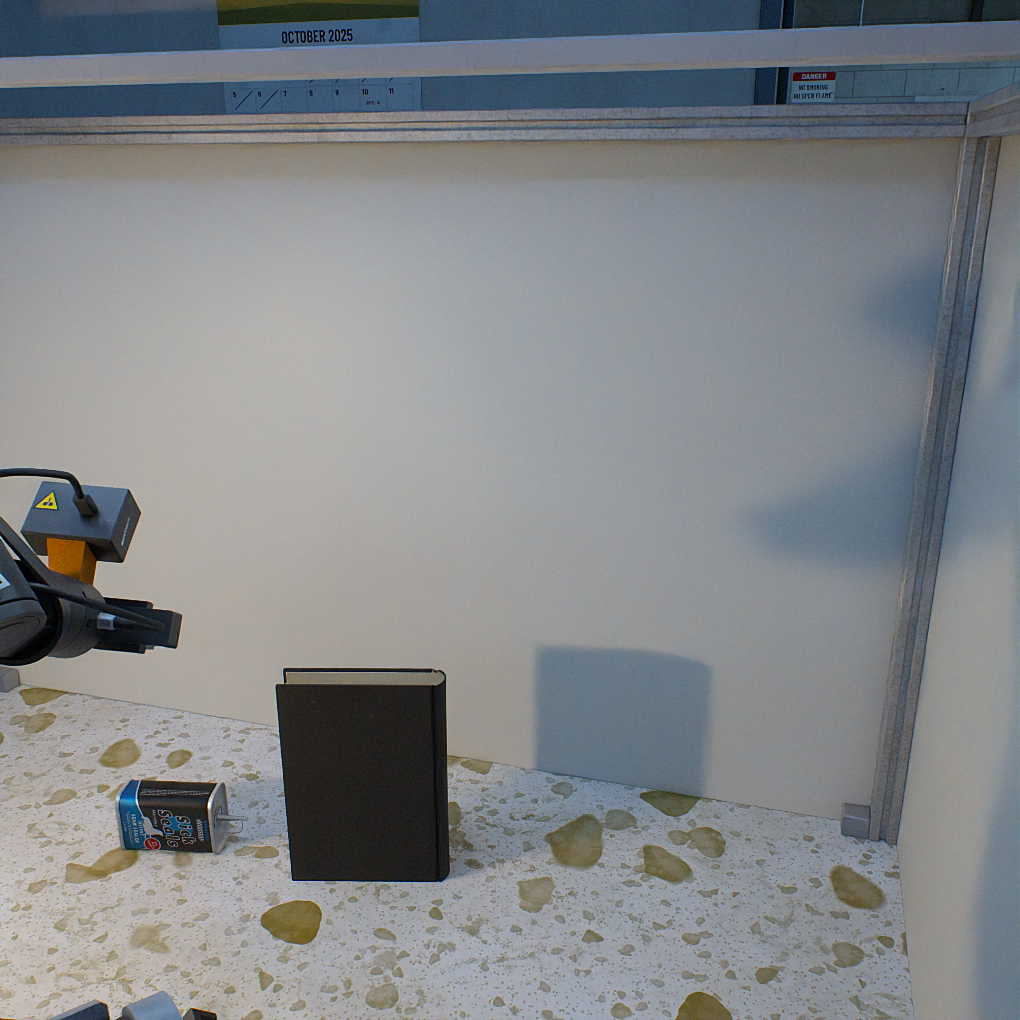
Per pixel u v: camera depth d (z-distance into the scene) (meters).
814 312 1.008
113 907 1.041
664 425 1.089
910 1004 0.919
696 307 1.040
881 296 0.986
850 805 1.160
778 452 1.063
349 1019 0.904
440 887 1.069
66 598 0.638
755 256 1.008
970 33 0.514
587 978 0.949
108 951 0.983
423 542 1.219
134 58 0.647
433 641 1.259
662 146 1.000
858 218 0.970
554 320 1.087
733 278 1.020
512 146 1.042
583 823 1.172
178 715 1.404
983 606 0.769
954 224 0.922
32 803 1.211
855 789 1.158
